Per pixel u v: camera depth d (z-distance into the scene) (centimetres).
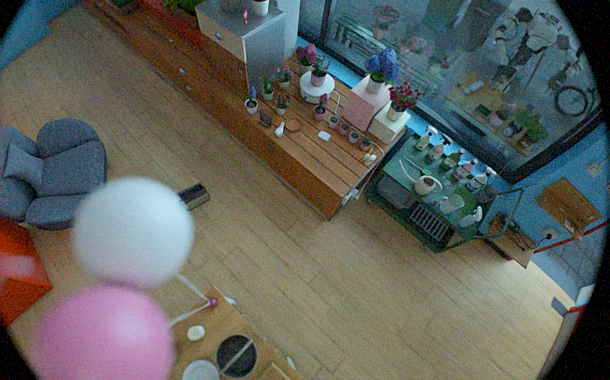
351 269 243.5
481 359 213.1
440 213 203.5
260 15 196.8
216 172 278.3
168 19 272.5
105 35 363.7
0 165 187.8
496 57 383.6
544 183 175.9
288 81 242.7
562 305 232.2
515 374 206.2
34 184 211.8
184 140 292.8
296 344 215.9
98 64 338.2
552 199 172.7
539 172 185.5
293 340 217.1
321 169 217.1
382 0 425.8
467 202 208.3
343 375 207.1
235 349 145.7
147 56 320.6
